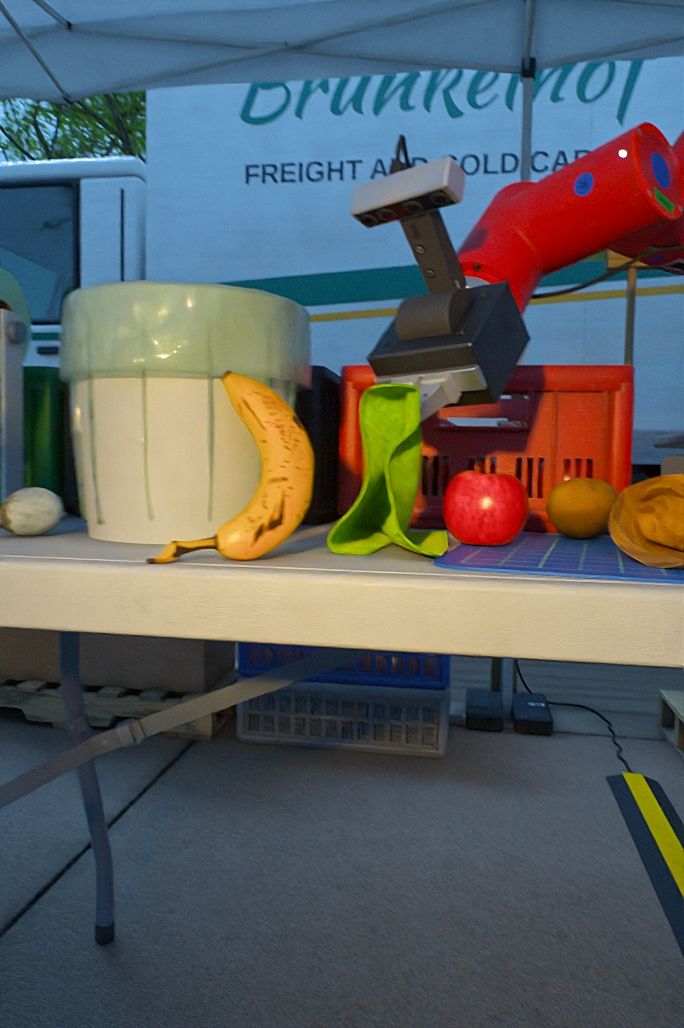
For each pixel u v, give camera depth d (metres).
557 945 1.281
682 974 1.213
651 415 3.400
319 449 0.808
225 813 1.739
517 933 1.312
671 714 2.326
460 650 0.445
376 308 3.575
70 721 1.146
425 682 2.079
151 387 0.589
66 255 5.536
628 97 3.339
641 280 3.374
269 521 0.514
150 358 0.586
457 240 3.496
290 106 3.587
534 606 0.437
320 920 1.339
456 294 0.593
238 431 0.611
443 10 2.320
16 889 1.415
